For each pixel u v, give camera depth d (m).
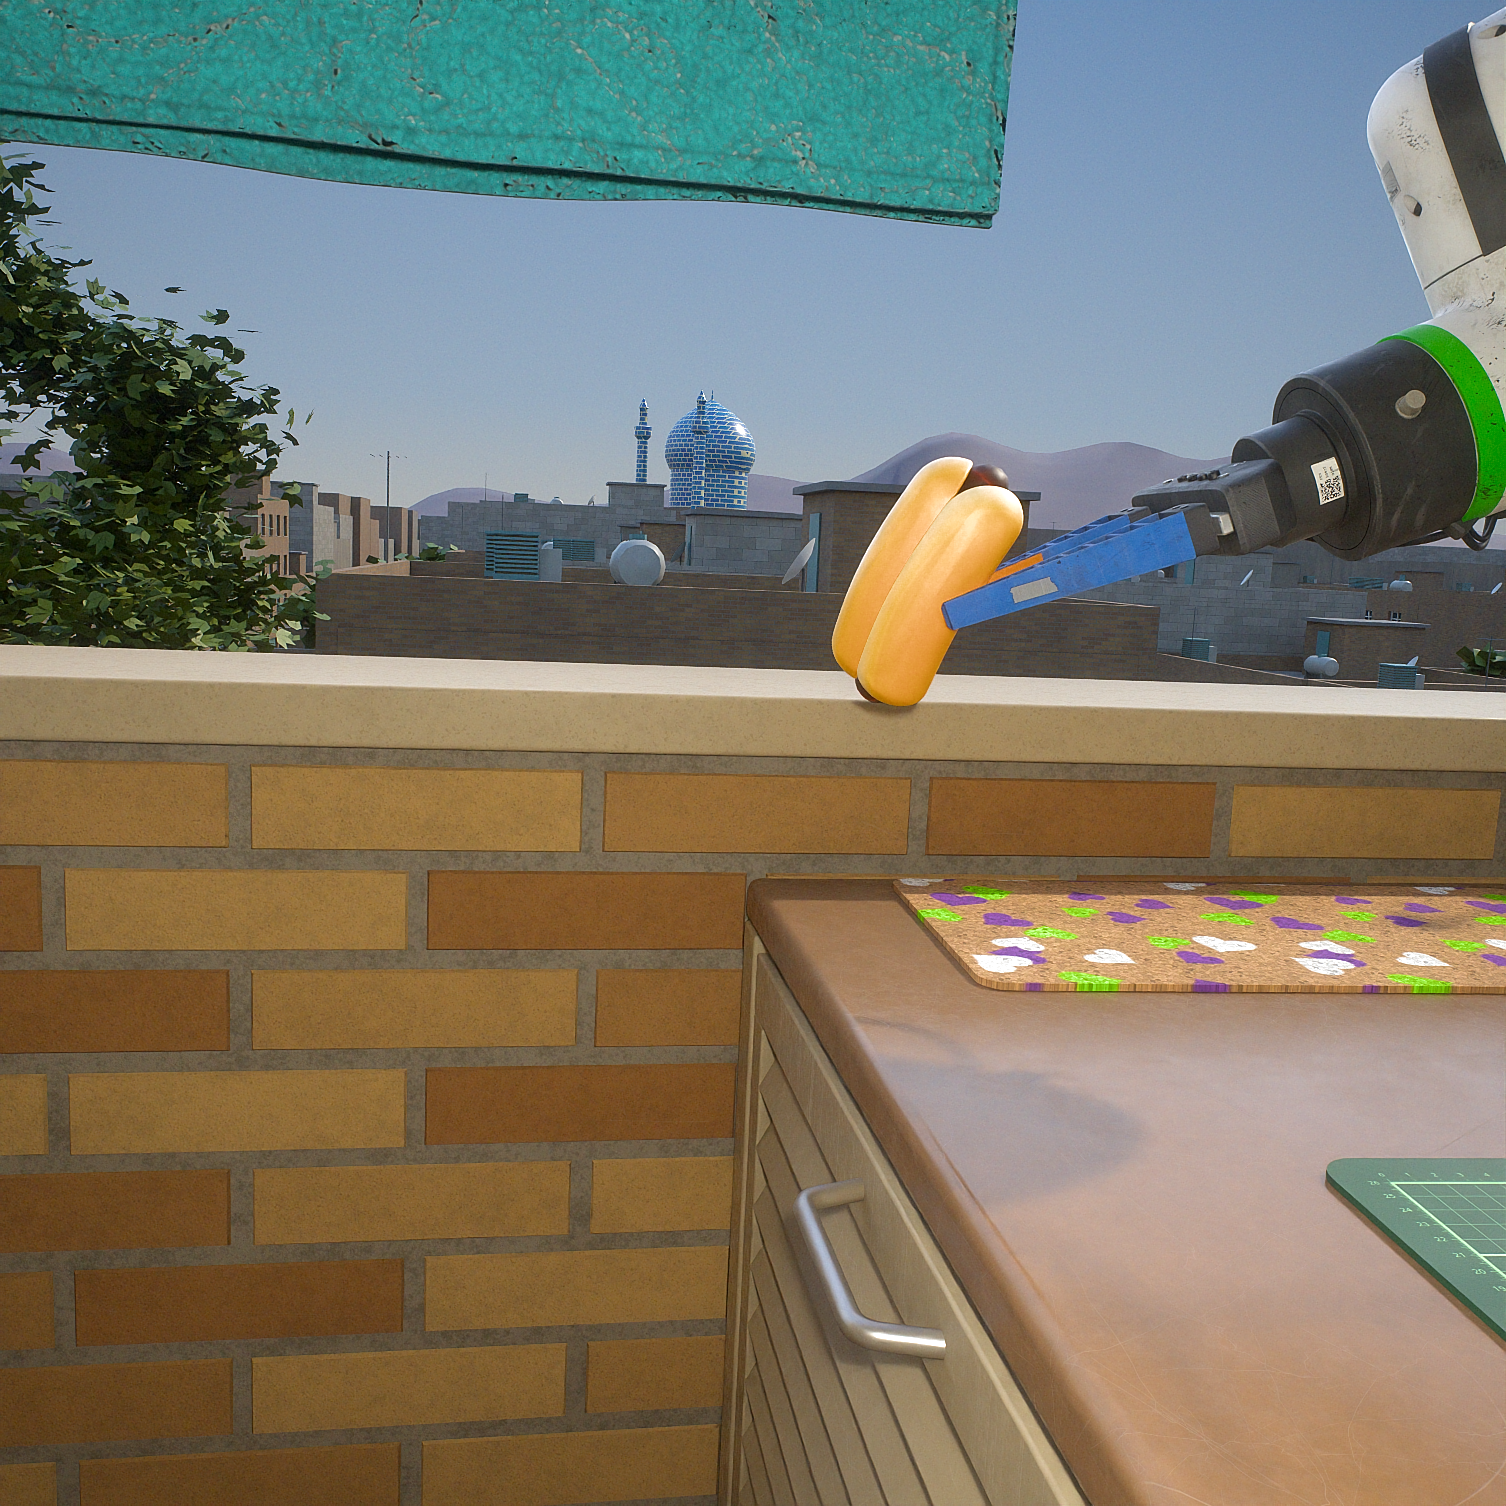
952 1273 0.492
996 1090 0.560
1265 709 0.968
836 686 0.993
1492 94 0.652
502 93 0.410
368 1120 0.914
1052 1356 0.381
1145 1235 0.444
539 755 0.900
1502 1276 0.422
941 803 0.945
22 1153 0.882
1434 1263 0.428
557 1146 0.940
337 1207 0.920
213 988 0.886
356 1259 0.930
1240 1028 0.651
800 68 0.426
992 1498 0.428
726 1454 0.941
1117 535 0.656
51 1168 0.889
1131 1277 0.417
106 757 0.858
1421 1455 0.338
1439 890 0.945
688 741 0.894
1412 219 0.700
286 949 0.889
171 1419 0.922
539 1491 0.972
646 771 0.913
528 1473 0.969
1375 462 0.650
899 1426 0.565
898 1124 0.538
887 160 0.436
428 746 0.869
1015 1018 0.650
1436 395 0.651
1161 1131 0.527
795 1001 0.784
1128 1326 0.390
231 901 0.880
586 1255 0.952
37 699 0.828
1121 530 0.674
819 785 0.930
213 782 0.867
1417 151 0.682
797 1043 0.743
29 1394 0.905
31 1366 0.905
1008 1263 0.424
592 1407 0.969
